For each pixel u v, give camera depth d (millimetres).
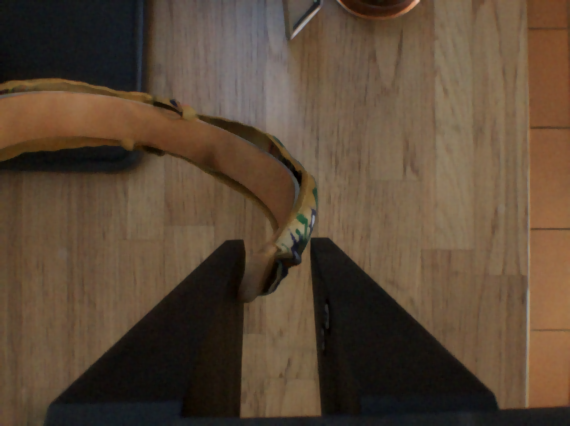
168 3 345
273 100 339
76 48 337
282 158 218
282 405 337
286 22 310
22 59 340
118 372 65
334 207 336
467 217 330
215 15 343
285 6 285
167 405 56
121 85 335
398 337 73
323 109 337
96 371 65
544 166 1210
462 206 331
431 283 331
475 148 331
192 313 86
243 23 341
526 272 328
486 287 329
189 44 344
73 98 200
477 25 331
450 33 332
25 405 348
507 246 329
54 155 337
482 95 331
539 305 1207
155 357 69
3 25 341
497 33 330
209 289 100
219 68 342
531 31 1215
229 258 126
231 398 105
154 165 344
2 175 351
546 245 1207
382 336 74
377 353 68
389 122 334
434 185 332
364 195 335
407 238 333
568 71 1208
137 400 57
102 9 336
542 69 1212
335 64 337
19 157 339
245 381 339
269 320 338
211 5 343
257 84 340
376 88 335
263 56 340
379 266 334
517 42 330
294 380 336
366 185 335
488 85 330
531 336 1207
